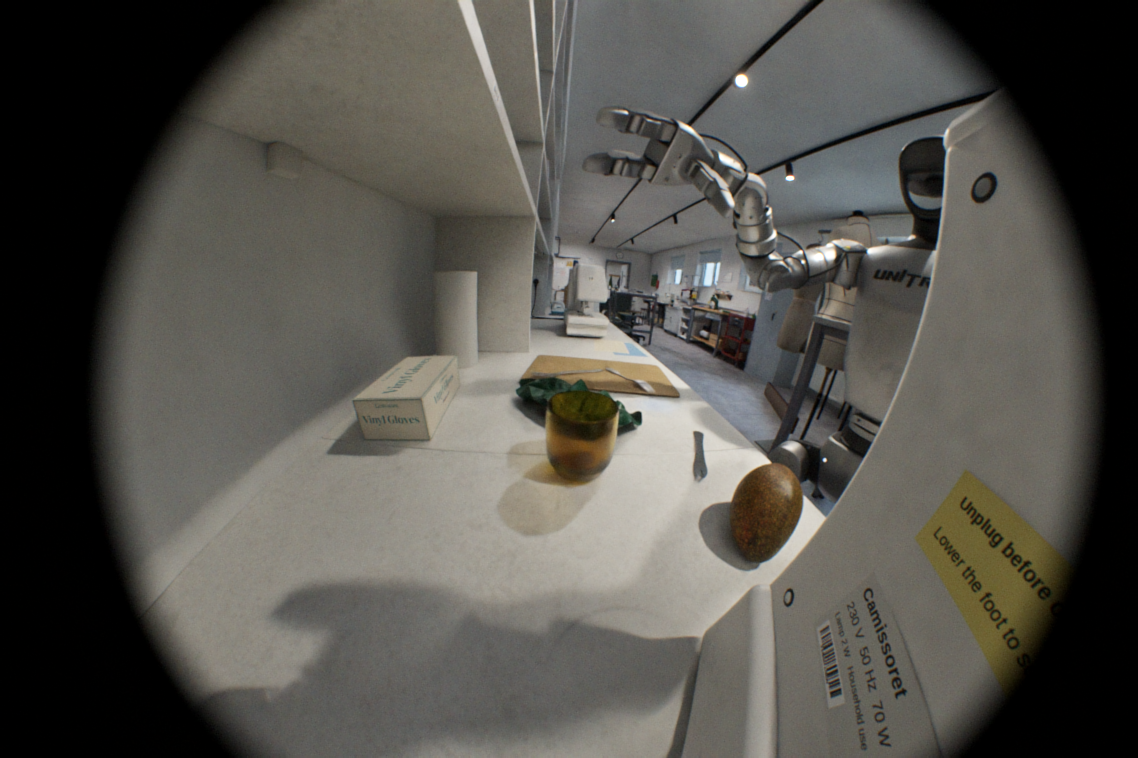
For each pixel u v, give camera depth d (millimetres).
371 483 219
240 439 131
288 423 201
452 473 263
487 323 696
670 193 3133
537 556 189
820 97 726
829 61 470
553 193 1276
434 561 164
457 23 61
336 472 216
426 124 163
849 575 50
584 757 64
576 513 239
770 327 3270
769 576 172
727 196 220
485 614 136
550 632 133
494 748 62
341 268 271
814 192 1865
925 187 158
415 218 448
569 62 779
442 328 523
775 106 970
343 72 65
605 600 159
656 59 851
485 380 524
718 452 358
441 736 60
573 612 148
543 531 214
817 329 740
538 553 192
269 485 161
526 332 725
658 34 661
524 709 85
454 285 492
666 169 250
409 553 163
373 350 389
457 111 154
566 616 145
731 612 104
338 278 269
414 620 117
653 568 187
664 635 134
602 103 1360
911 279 200
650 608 154
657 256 8727
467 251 603
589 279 895
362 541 157
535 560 185
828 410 2674
